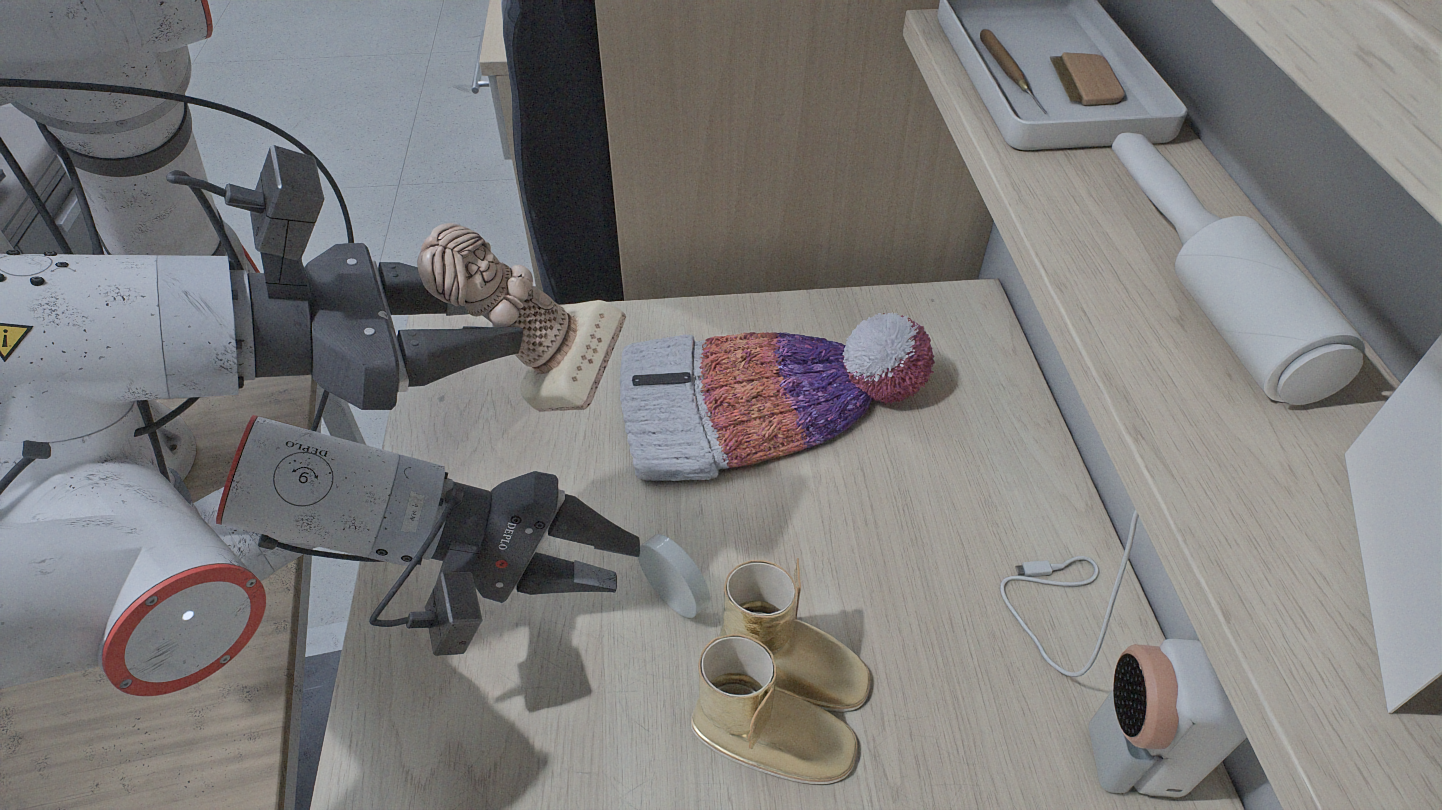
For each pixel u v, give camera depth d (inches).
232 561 18.78
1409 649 14.96
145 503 19.07
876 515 33.71
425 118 113.69
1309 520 17.71
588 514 27.96
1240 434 19.18
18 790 29.16
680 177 40.01
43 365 17.93
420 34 128.71
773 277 44.67
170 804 28.87
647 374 36.86
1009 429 36.52
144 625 17.57
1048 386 38.58
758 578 28.03
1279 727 14.97
